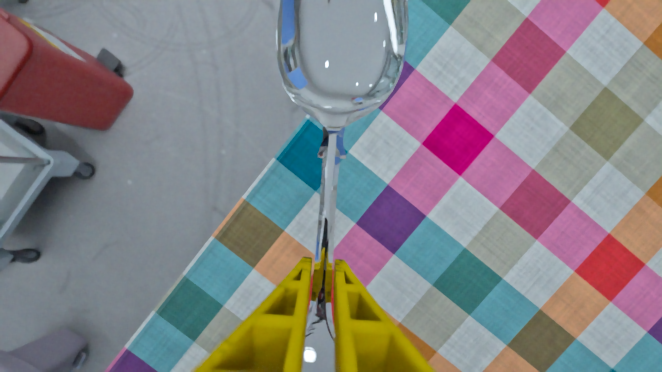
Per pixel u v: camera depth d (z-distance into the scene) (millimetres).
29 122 928
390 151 217
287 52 91
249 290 227
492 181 219
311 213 222
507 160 217
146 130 976
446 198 220
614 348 229
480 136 216
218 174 986
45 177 807
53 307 1031
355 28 95
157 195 994
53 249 1013
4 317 1036
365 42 94
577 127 215
